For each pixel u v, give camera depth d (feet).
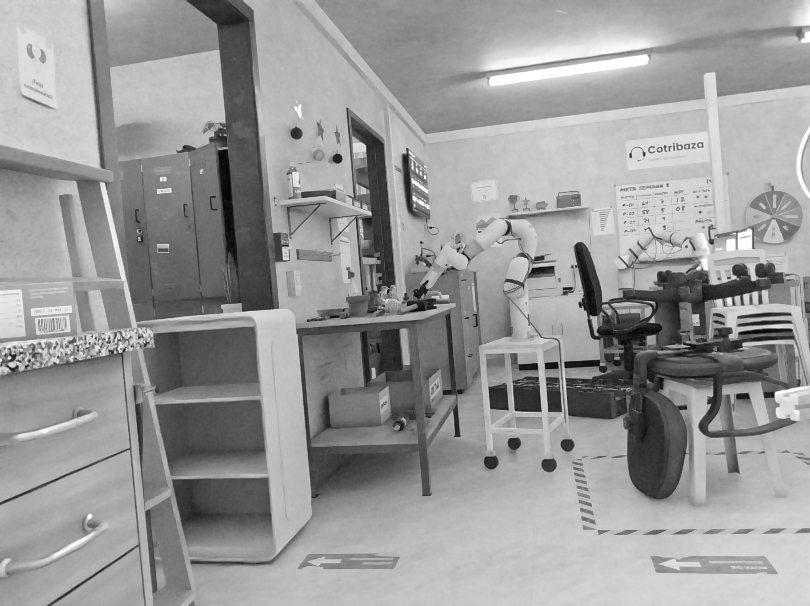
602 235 22.849
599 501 8.909
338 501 9.824
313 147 11.793
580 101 21.027
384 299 11.372
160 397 8.271
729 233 17.262
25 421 2.621
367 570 7.336
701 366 8.321
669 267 22.458
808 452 10.312
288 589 7.024
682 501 8.651
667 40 15.950
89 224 5.326
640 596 6.255
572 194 22.518
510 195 23.040
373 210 17.471
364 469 11.446
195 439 9.139
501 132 23.266
